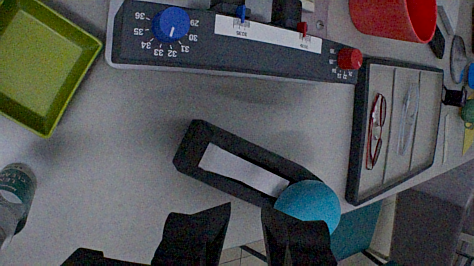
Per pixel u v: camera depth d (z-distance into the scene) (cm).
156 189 26.1
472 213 159.0
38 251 20.8
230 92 28.3
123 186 24.3
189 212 28.4
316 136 36.2
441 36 51.6
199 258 10.5
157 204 26.4
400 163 50.4
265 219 17.4
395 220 161.4
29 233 20.2
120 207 24.4
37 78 18.4
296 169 28.1
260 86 30.1
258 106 30.4
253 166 25.3
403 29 29.4
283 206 22.3
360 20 34.5
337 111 37.6
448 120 64.2
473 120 65.6
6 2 15.1
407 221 150.8
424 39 31.2
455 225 122.4
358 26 35.8
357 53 25.2
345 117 38.8
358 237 98.4
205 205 29.3
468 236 355.4
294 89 32.7
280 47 22.4
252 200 26.9
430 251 139.7
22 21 16.9
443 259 132.5
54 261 21.7
